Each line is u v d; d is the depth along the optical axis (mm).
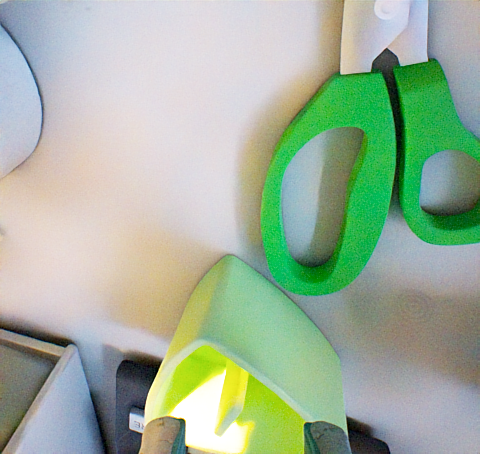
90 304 230
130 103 156
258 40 130
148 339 231
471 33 113
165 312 214
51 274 227
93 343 250
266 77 136
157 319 219
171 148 161
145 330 227
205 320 147
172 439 109
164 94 150
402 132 126
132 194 179
